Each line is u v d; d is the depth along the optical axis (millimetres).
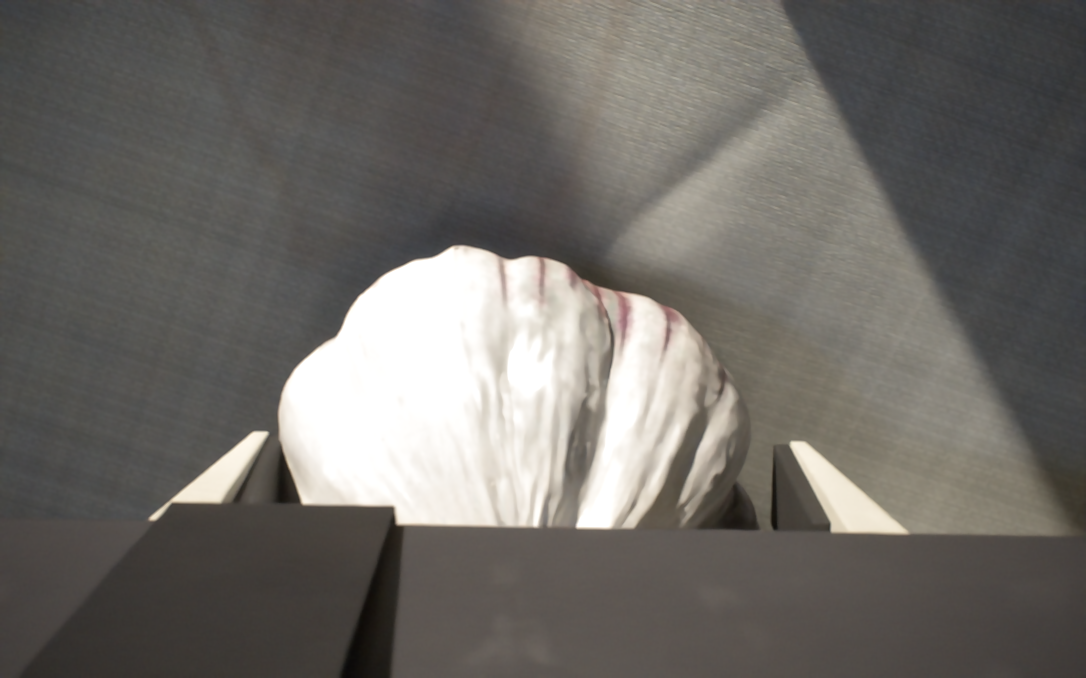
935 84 228
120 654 81
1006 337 244
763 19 225
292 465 220
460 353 207
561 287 213
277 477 219
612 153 232
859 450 252
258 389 248
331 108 230
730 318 243
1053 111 230
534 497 204
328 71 228
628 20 225
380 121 231
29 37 226
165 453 252
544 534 109
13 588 98
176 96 229
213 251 239
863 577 103
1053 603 99
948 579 103
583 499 206
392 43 226
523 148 232
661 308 222
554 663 89
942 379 247
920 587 101
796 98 229
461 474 204
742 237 238
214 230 237
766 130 231
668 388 212
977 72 228
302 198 235
